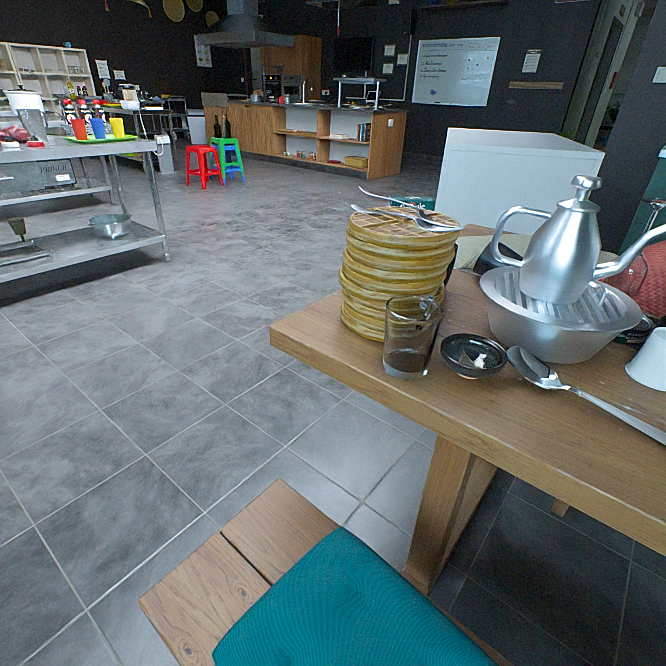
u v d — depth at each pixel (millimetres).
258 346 1974
